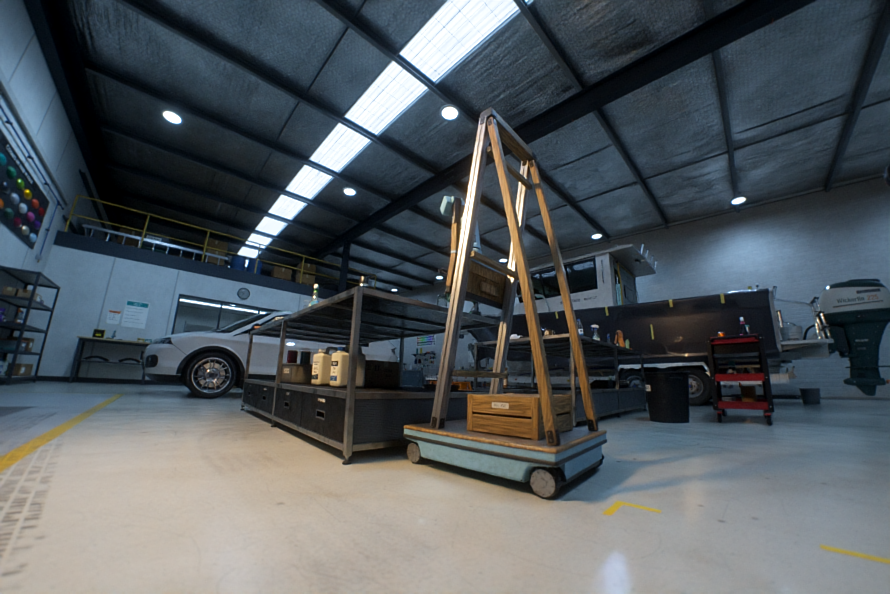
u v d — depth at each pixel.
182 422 2.071
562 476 1.008
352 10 3.715
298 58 4.368
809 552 0.592
